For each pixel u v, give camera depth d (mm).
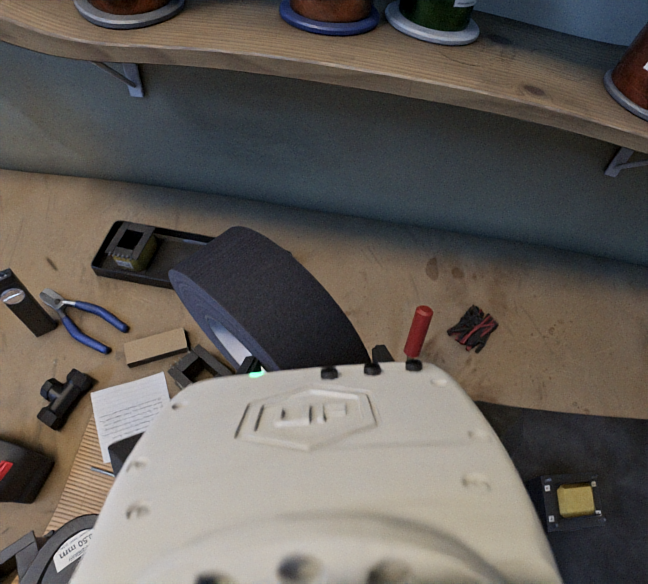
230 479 85
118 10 347
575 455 575
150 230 649
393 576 61
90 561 66
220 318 216
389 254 735
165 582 54
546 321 695
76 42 340
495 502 76
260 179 727
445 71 361
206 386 144
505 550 64
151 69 566
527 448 575
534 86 370
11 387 536
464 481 84
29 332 583
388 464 87
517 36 429
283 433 106
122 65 561
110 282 644
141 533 71
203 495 81
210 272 206
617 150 591
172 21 368
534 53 411
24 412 522
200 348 560
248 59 348
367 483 81
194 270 210
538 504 497
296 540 53
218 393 136
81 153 710
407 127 612
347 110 599
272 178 722
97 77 578
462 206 730
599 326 703
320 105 597
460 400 121
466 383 620
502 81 365
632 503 543
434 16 375
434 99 363
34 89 601
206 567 53
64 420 525
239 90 588
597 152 601
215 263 210
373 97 578
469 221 758
